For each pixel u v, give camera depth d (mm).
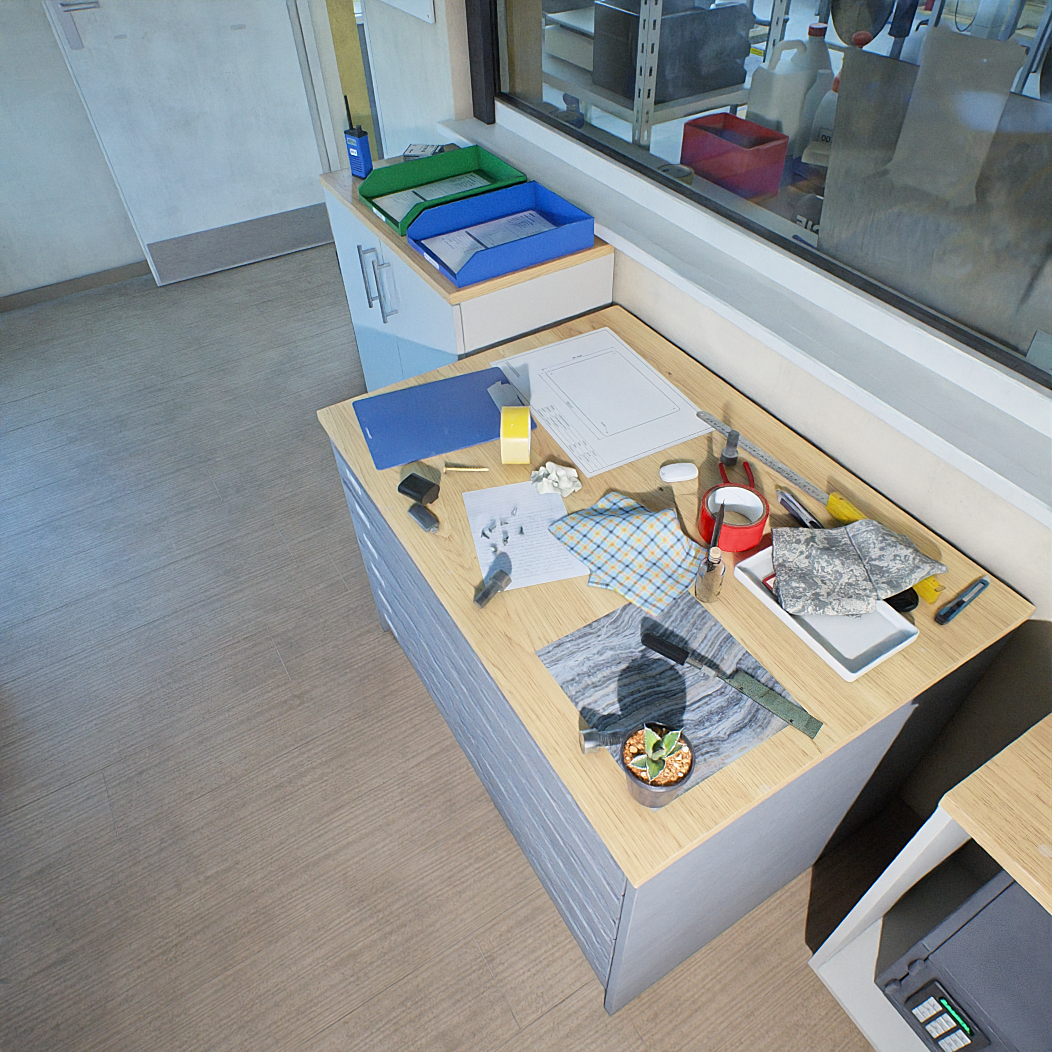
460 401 1528
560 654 1099
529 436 1408
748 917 1521
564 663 1088
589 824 1007
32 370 2964
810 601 1127
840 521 1269
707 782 959
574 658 1094
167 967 1484
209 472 2512
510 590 1186
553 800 1129
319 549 2256
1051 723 927
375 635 2030
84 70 2798
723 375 1581
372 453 1422
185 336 3110
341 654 1990
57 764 1792
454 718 1587
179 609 2110
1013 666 1237
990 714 1318
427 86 2226
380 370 2307
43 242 3217
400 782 1739
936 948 1182
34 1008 1441
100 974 1479
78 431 2685
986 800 862
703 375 1575
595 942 1252
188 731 1844
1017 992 1136
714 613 1144
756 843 1135
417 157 2015
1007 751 903
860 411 1304
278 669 1963
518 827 1444
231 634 2045
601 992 1436
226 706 1890
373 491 1353
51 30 2821
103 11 2722
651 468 1377
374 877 1593
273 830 1669
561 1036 1388
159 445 2619
